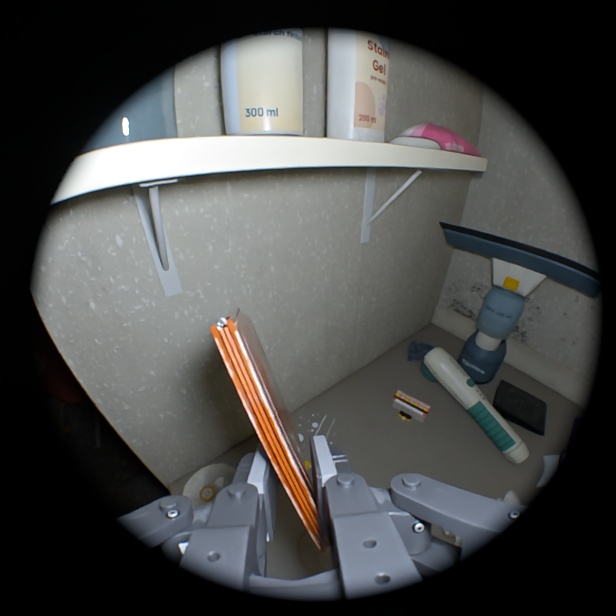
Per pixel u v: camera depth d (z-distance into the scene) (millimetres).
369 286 455
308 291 365
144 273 222
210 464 385
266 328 346
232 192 240
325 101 251
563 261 304
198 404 330
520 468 362
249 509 60
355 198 341
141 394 271
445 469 376
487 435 422
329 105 194
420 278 567
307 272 347
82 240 178
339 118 193
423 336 670
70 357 206
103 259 195
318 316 404
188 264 245
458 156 228
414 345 618
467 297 626
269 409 77
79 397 995
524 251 350
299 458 101
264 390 83
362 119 190
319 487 76
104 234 188
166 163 98
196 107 186
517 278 395
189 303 263
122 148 85
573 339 449
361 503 60
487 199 508
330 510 58
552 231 427
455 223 561
